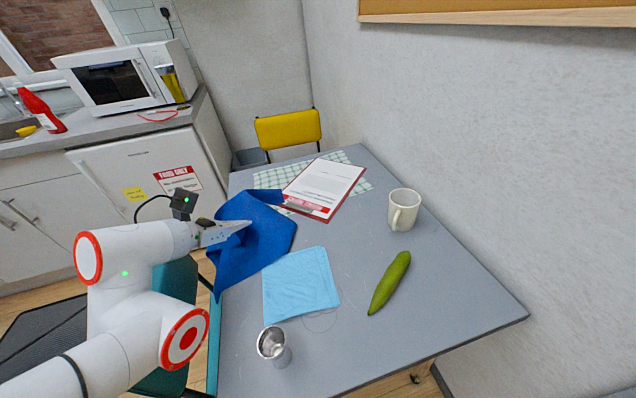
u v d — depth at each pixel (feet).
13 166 3.311
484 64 1.346
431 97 1.826
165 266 1.846
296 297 1.654
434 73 1.733
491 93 1.350
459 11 1.371
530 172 1.253
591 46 0.912
